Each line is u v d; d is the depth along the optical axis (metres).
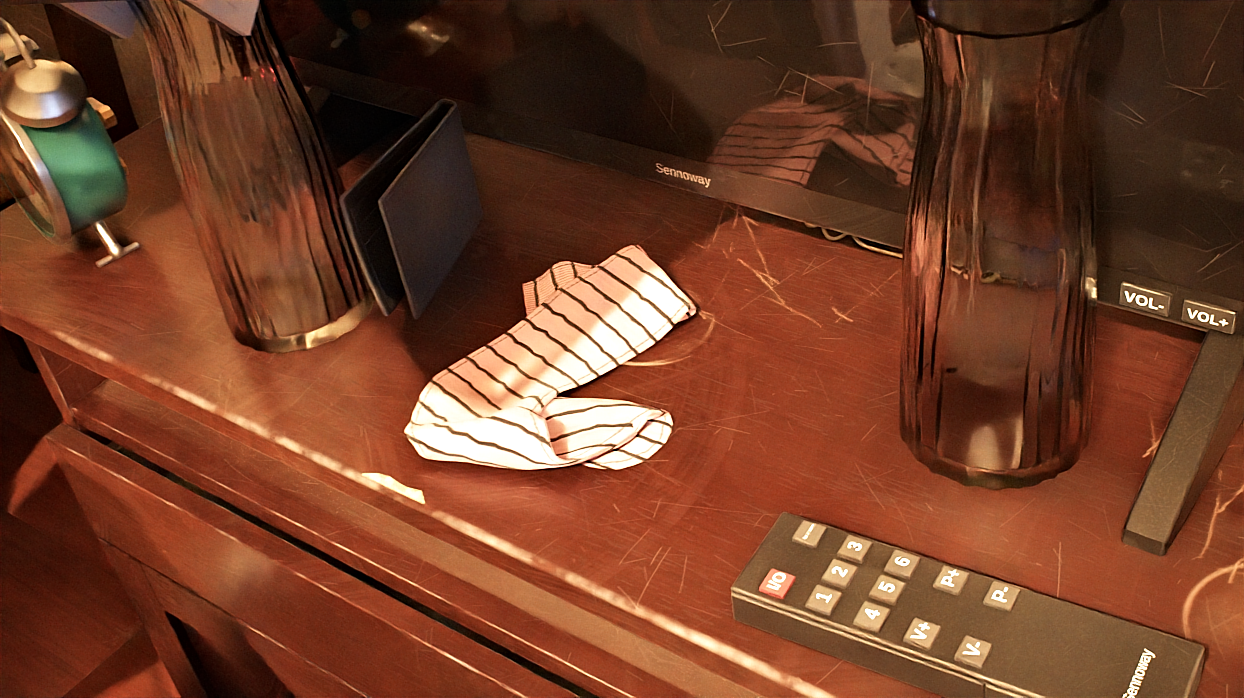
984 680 0.496
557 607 0.753
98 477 0.940
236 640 0.964
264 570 0.853
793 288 0.720
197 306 0.781
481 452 0.633
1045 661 0.497
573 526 0.608
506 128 0.776
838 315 0.698
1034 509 0.580
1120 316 0.668
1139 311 0.594
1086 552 0.559
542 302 0.734
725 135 0.678
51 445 0.961
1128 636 0.501
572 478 0.632
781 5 0.613
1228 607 0.529
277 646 0.920
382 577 0.801
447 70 0.777
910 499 0.594
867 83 0.610
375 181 0.730
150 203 0.878
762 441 0.634
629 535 0.600
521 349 0.705
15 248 0.858
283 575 0.839
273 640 0.921
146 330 0.769
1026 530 0.572
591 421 0.644
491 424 0.629
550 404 0.658
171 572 0.963
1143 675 0.487
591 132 0.735
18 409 1.783
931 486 0.598
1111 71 0.537
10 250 0.856
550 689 0.733
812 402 0.650
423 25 0.767
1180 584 0.540
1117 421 0.614
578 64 0.711
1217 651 0.514
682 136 0.696
